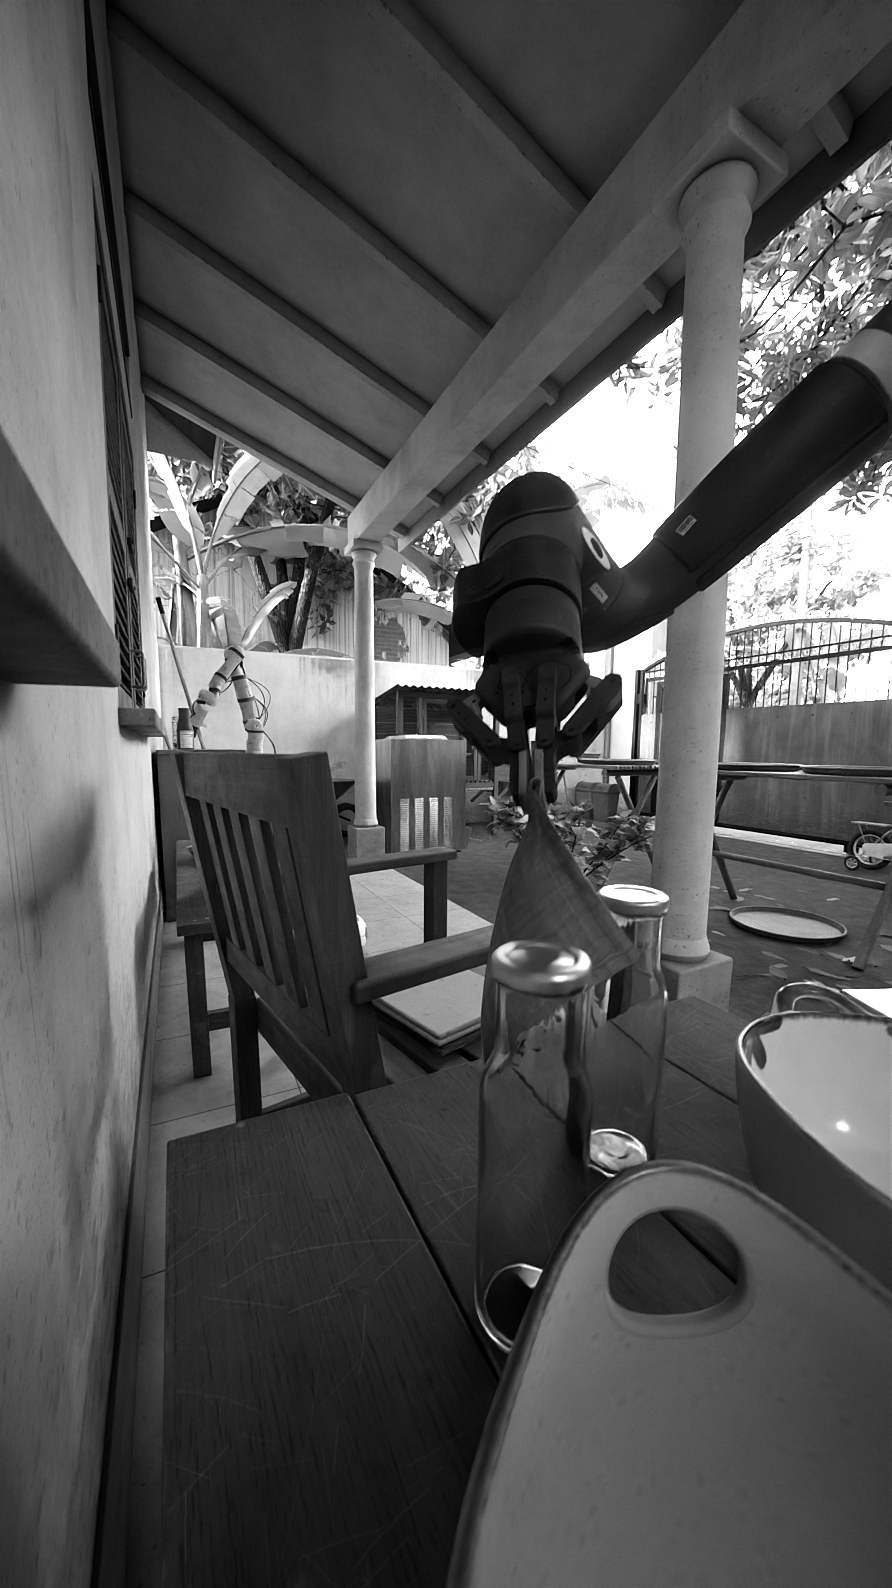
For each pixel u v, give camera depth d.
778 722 4.939
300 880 0.503
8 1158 0.330
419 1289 0.276
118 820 1.053
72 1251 0.466
